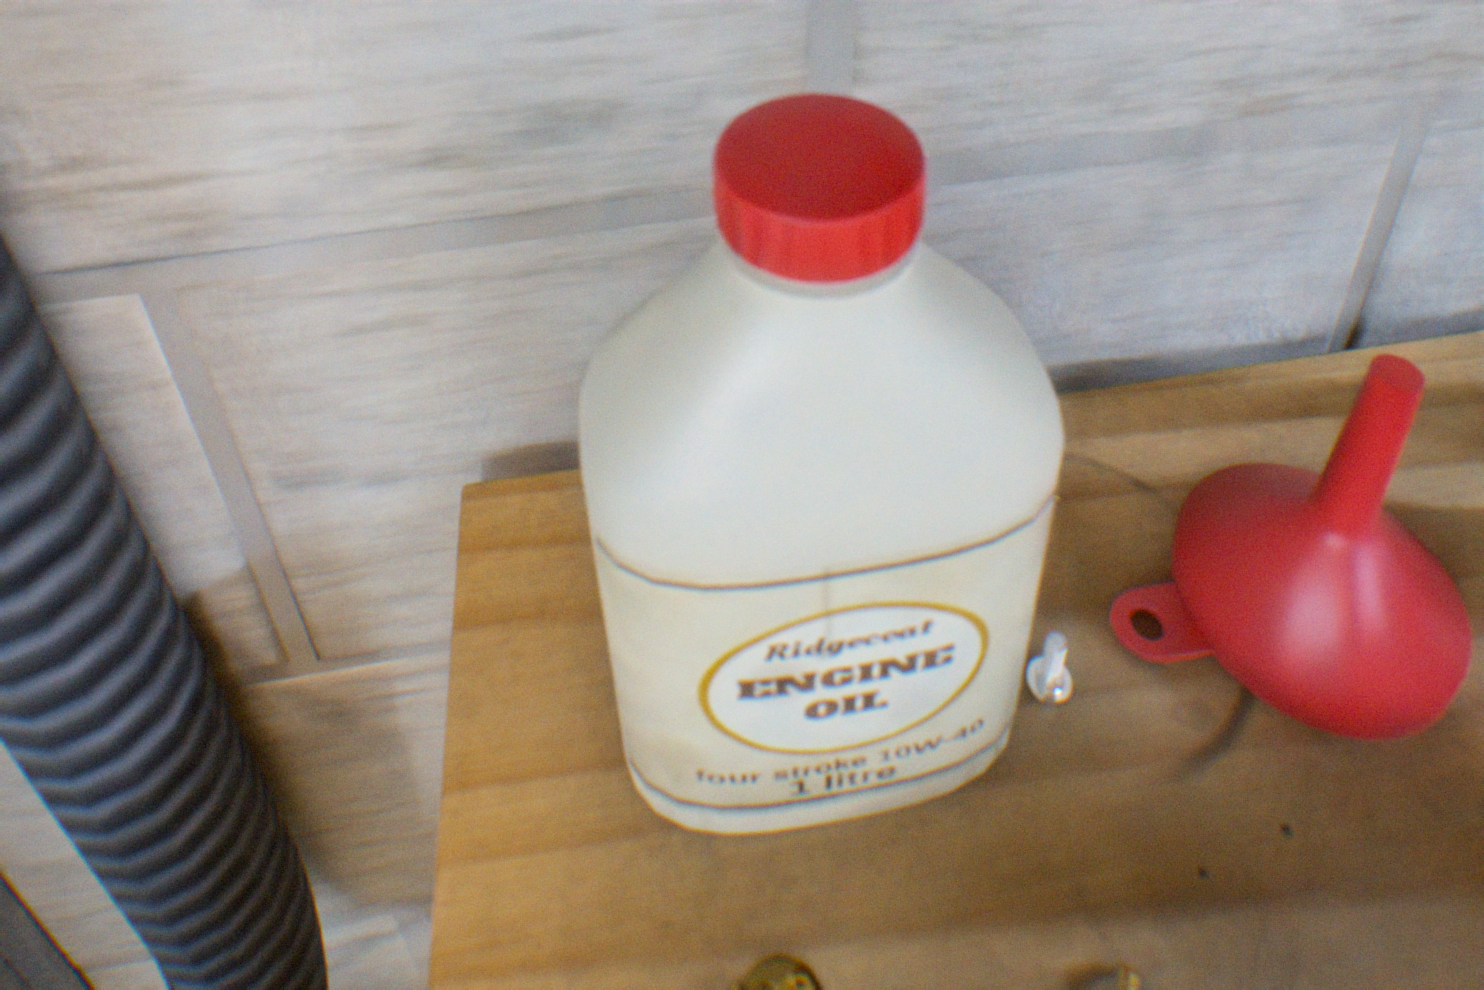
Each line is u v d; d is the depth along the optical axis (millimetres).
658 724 257
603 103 329
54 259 327
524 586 345
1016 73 348
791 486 217
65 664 318
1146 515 358
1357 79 371
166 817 367
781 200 202
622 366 240
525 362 377
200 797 378
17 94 298
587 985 257
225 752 391
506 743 304
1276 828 279
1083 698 308
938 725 265
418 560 421
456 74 316
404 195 335
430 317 360
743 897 270
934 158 362
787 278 205
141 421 364
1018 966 256
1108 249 392
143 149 313
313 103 314
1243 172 383
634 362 237
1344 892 266
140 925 394
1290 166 385
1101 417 393
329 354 362
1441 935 258
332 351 361
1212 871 271
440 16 306
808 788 269
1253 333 427
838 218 197
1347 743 295
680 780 267
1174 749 296
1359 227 406
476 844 283
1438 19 363
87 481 315
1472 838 275
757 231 203
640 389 230
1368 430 285
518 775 297
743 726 252
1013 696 279
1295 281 416
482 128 327
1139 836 278
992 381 226
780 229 200
